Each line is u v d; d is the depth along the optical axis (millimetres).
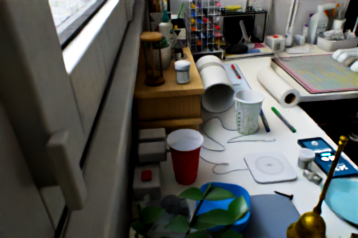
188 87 704
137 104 721
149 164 630
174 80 745
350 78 1152
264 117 834
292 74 1212
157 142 645
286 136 769
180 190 612
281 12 1630
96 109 401
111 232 245
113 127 371
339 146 392
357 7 1641
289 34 1493
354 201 564
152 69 696
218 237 300
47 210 222
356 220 527
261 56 1315
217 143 753
